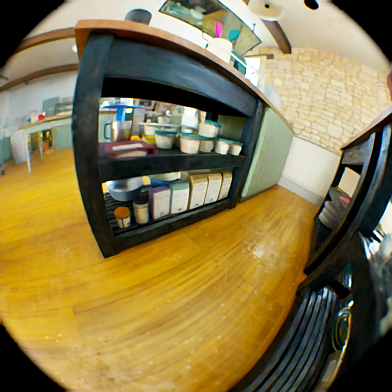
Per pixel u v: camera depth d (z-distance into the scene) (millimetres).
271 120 884
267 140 980
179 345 266
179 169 592
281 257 704
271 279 560
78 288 325
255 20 705
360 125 758
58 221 574
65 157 1720
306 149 1645
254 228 947
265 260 680
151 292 442
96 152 327
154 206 670
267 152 1082
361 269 124
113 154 396
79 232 582
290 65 1274
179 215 786
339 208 528
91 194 370
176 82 386
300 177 1814
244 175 1024
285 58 1261
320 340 141
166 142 619
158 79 342
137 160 444
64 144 2324
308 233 964
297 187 1898
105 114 1511
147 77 316
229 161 812
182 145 618
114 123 556
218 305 435
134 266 530
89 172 337
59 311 186
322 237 766
